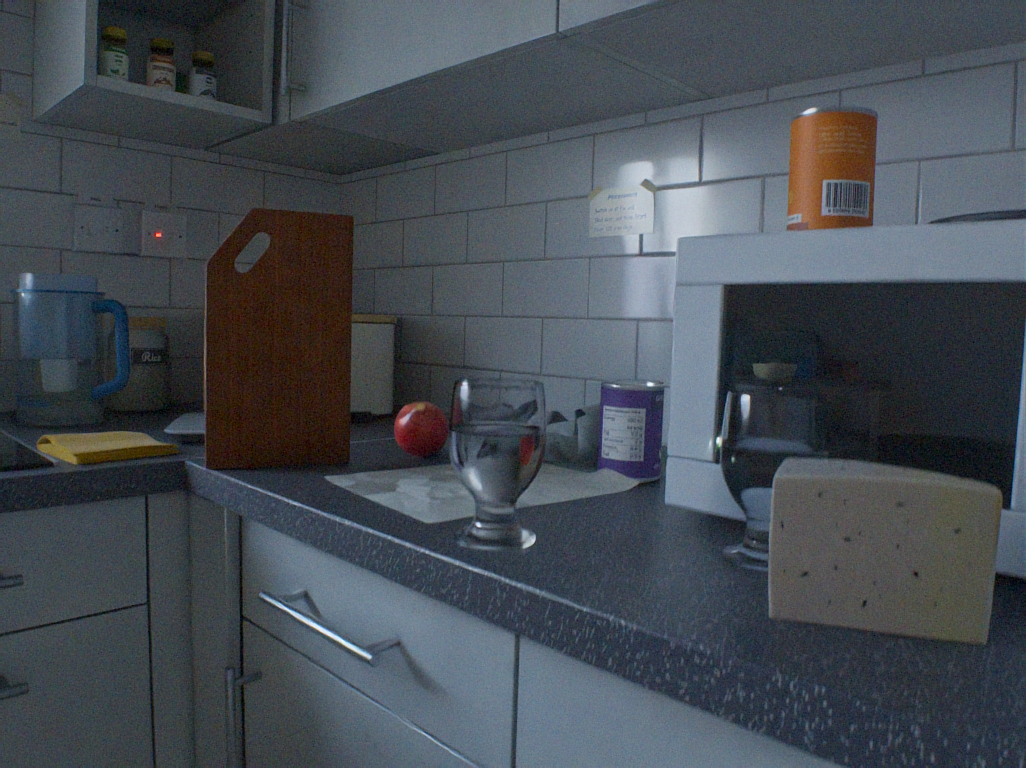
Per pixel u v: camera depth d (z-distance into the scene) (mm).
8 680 817
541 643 502
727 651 412
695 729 466
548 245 1296
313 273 884
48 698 849
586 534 641
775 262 614
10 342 1280
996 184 823
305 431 895
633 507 743
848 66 910
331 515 679
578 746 534
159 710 946
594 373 1236
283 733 841
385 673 696
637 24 813
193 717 979
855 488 439
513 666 578
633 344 1180
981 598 422
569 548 599
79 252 1350
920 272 538
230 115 1230
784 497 452
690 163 1098
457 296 1464
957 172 851
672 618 458
